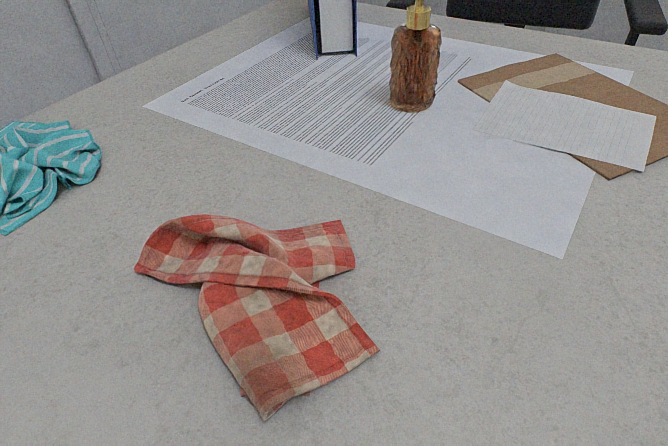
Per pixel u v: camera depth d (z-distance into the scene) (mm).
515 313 390
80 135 614
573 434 314
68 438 328
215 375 360
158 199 530
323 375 347
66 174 562
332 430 324
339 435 321
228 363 351
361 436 320
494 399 335
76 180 561
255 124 648
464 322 386
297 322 381
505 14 1338
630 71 717
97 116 687
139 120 672
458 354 364
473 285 415
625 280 411
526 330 377
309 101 691
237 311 382
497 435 316
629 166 529
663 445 306
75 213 518
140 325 399
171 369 366
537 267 427
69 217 513
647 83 686
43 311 415
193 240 461
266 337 362
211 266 419
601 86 677
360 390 345
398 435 319
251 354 348
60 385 359
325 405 338
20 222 508
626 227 461
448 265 434
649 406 326
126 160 594
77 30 1213
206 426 330
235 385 353
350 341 373
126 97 730
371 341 370
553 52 784
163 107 698
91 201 533
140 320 403
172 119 670
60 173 548
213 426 330
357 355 362
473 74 734
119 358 375
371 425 325
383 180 537
